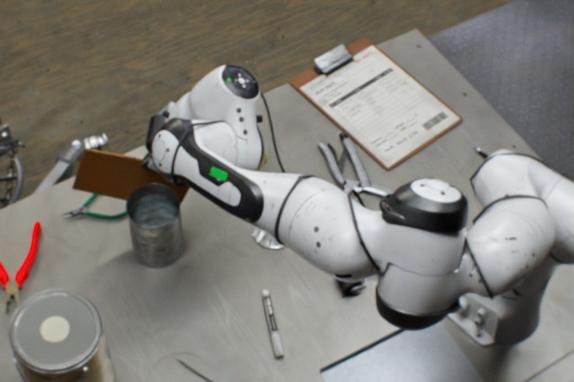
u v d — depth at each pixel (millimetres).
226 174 1457
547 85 3607
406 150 2098
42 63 3609
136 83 3557
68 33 3706
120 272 1902
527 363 1805
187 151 1512
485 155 2090
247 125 1591
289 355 1806
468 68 3644
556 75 3640
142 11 3785
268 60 3642
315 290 1891
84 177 1883
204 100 1605
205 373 1779
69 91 3527
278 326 1842
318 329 1840
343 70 2233
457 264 1363
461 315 1854
